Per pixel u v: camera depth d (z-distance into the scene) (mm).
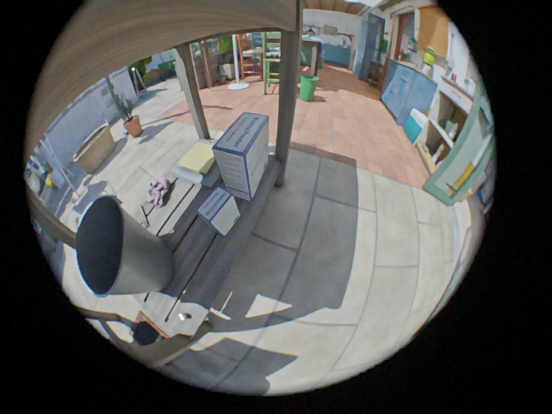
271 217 619
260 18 120
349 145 969
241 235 383
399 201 593
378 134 1085
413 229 442
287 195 698
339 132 1088
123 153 979
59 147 612
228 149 320
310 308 319
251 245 530
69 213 407
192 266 306
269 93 1693
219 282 281
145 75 3051
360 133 1088
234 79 2297
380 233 493
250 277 433
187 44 387
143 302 185
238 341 218
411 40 731
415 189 624
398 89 1172
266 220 609
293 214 624
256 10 99
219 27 162
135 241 179
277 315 314
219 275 296
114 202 215
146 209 423
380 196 642
